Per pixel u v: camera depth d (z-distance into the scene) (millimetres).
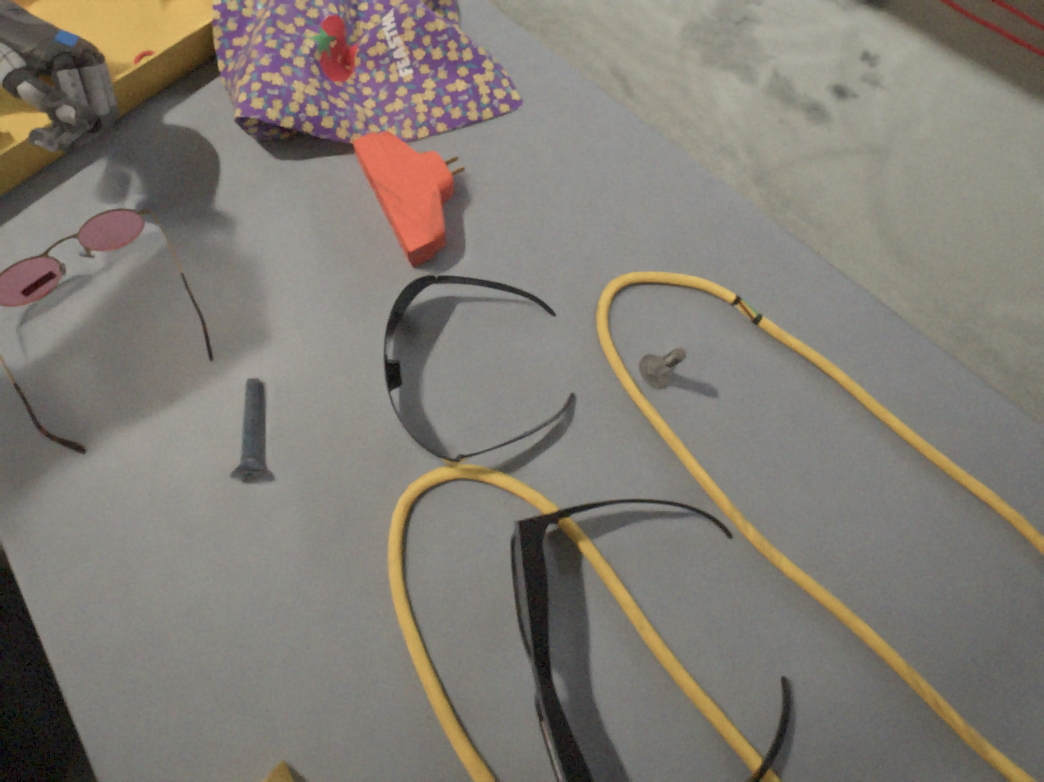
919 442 437
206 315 500
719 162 1414
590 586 400
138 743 361
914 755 355
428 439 448
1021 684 372
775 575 402
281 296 508
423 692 372
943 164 1407
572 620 390
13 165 544
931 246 1297
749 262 521
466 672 377
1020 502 423
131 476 437
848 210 1344
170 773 354
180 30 669
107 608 396
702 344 484
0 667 771
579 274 516
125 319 499
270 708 369
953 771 351
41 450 446
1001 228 1318
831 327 490
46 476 437
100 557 411
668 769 353
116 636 388
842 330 489
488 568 405
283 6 603
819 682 373
